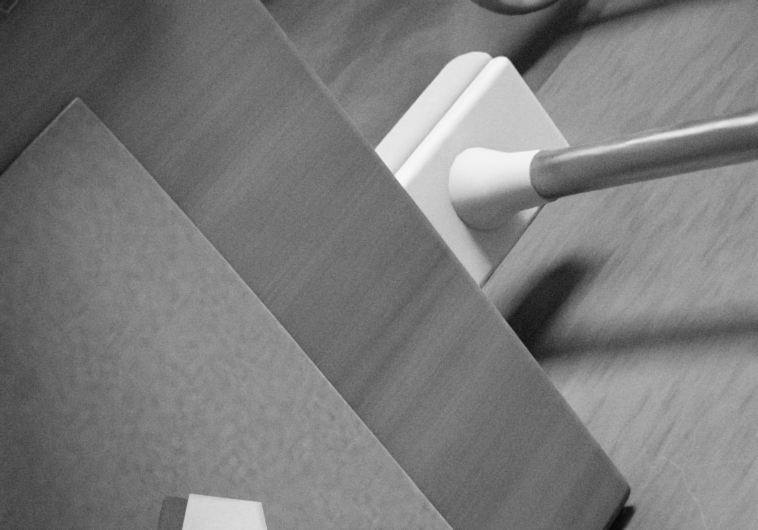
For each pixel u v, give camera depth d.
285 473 0.546
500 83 0.747
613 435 0.681
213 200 0.541
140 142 0.528
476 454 0.593
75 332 0.509
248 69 0.552
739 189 0.765
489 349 0.600
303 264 0.559
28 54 0.508
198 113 0.540
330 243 0.565
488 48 1.077
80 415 0.508
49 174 0.507
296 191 0.559
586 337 0.749
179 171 0.535
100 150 0.517
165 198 0.529
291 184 0.558
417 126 0.738
